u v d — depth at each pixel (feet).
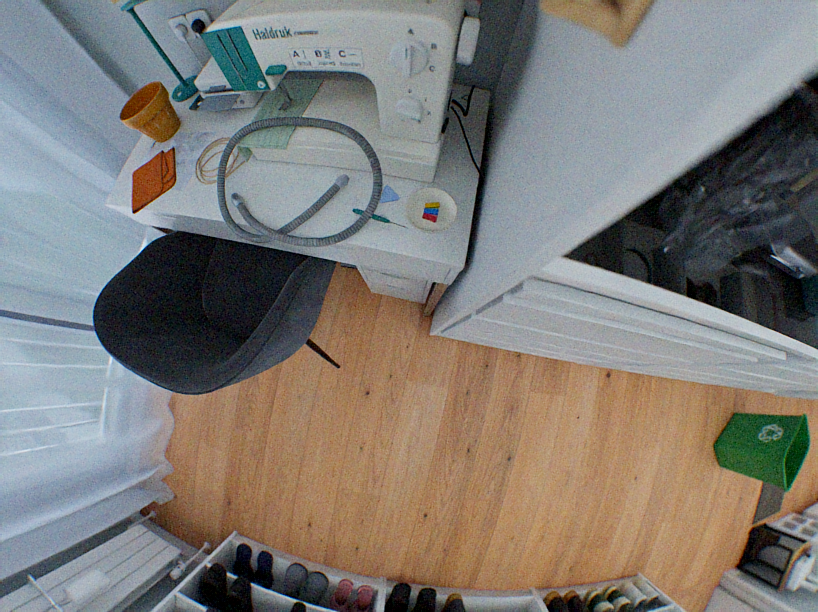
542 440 3.639
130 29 1.284
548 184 0.637
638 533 3.208
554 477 3.510
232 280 2.479
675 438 3.589
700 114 0.183
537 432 3.666
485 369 3.858
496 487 3.487
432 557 3.223
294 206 1.620
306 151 1.527
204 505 3.251
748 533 2.893
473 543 3.280
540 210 0.670
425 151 1.424
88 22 1.022
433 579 3.126
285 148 1.441
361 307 4.012
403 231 1.594
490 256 1.165
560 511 3.379
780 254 0.695
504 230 1.009
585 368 3.870
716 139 0.196
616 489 3.430
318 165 1.687
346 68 1.005
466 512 3.400
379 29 0.801
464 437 3.650
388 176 1.672
